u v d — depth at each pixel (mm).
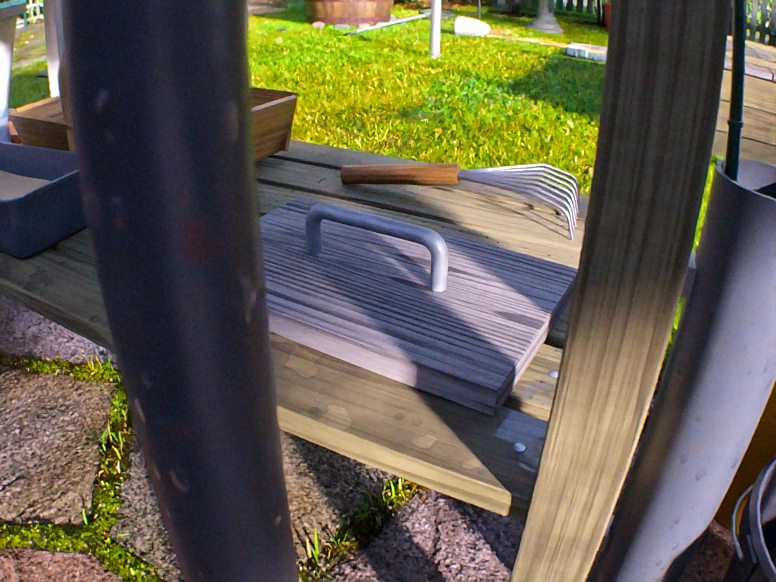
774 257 291
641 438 758
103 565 575
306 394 417
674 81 204
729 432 347
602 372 270
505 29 4321
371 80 2582
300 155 853
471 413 401
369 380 431
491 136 1891
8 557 566
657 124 214
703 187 216
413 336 438
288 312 464
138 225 126
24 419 770
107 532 621
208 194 129
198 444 157
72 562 576
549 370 441
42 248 595
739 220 299
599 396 276
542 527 328
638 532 416
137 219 126
